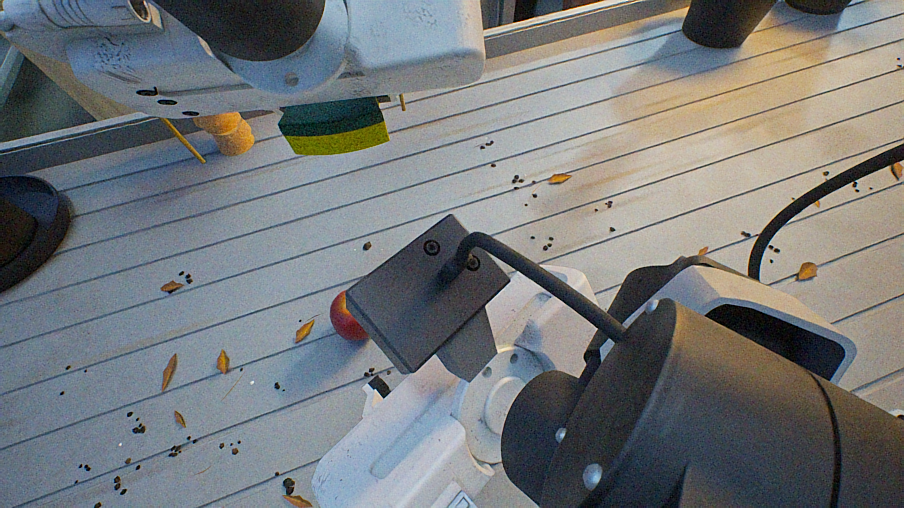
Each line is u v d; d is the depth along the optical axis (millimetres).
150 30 149
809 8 745
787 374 60
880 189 523
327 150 252
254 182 576
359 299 151
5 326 467
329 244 511
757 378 58
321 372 422
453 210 537
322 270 490
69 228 542
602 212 521
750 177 543
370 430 201
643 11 751
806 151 564
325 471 191
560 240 500
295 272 490
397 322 152
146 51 152
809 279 457
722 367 58
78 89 1332
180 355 438
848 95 623
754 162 557
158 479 374
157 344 449
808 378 62
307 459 377
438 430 176
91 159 615
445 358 174
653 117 616
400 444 185
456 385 202
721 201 527
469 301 163
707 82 656
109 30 146
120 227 540
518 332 215
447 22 161
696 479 51
